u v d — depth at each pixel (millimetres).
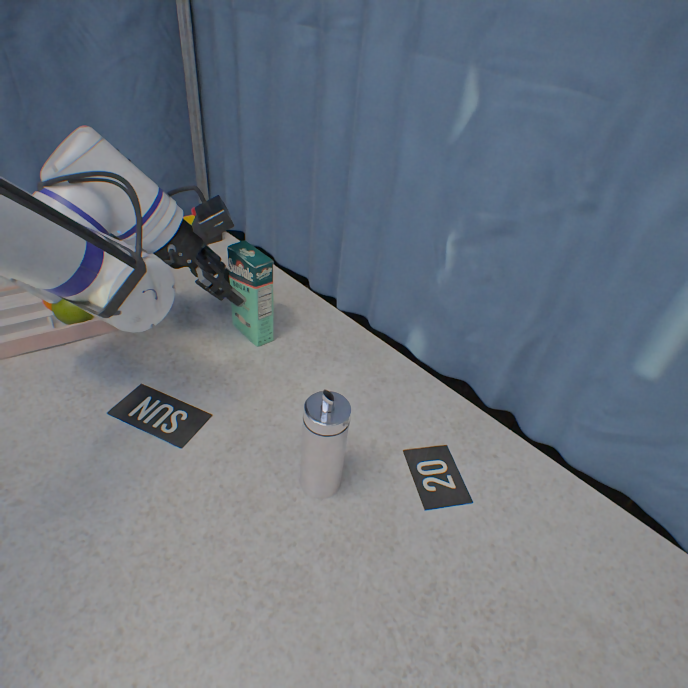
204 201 724
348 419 568
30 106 902
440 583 576
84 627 503
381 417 777
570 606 569
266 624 522
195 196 1244
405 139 725
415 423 774
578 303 635
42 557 554
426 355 882
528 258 667
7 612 507
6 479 627
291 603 542
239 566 568
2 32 818
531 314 688
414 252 811
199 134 1121
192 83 1052
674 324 552
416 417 784
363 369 864
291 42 821
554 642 536
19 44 845
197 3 976
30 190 970
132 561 561
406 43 674
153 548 575
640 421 632
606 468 700
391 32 677
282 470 679
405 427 765
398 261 846
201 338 888
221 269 856
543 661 520
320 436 564
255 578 559
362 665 501
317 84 823
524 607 563
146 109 1038
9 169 925
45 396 743
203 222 724
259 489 652
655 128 503
